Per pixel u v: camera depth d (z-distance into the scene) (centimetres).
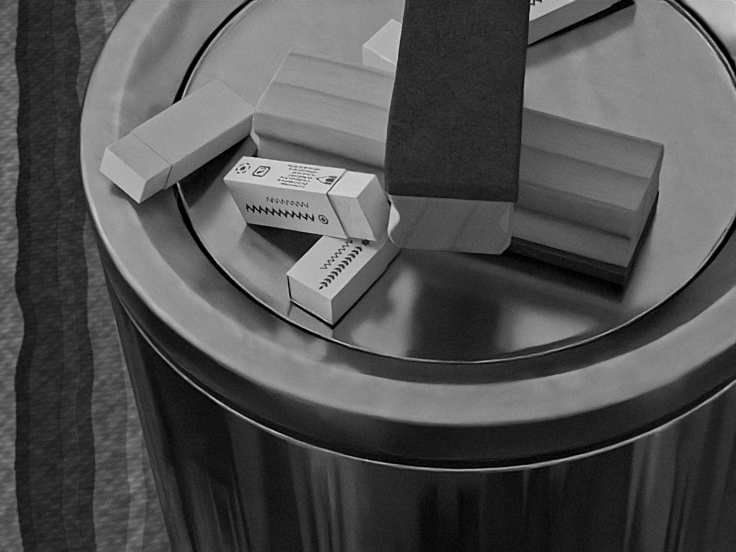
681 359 65.1
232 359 65.8
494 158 63.7
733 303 66.5
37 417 137.5
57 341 141.8
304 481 69.2
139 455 135.0
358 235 68.2
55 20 163.9
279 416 66.3
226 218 72.1
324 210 68.2
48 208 150.3
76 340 141.8
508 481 66.9
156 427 76.8
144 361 72.6
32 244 148.0
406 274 70.1
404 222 64.9
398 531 70.0
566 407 64.0
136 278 68.3
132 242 69.4
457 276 70.0
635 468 68.4
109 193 70.9
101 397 138.4
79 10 164.6
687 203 71.7
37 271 146.2
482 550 70.6
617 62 76.5
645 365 65.0
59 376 139.7
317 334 68.2
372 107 70.4
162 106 75.1
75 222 149.2
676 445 68.7
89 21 163.7
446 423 63.9
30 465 134.9
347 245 69.0
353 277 68.1
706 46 76.8
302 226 69.8
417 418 64.0
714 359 65.4
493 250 65.6
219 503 75.3
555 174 68.0
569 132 69.3
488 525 69.2
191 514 79.4
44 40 162.4
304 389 64.9
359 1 79.2
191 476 75.9
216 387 67.5
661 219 71.3
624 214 66.8
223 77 76.8
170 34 76.9
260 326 67.2
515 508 68.4
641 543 73.3
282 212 69.9
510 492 67.5
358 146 69.5
